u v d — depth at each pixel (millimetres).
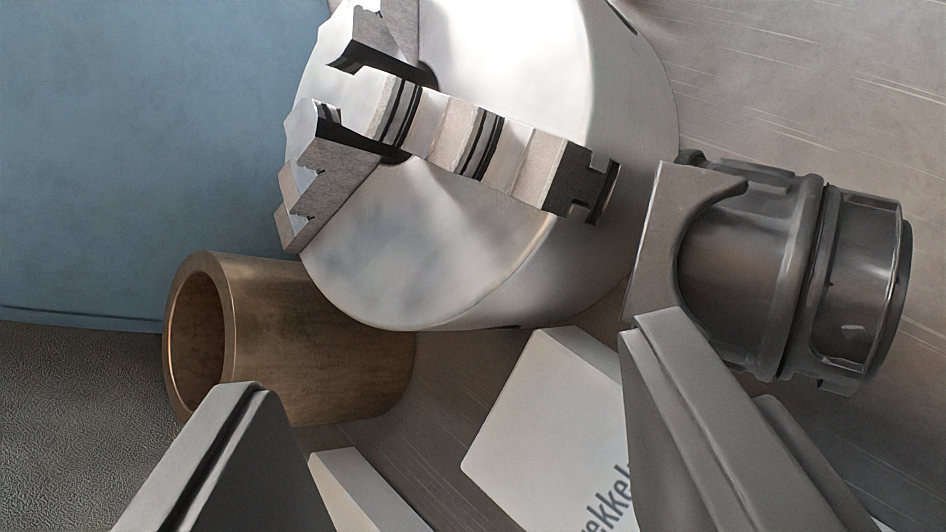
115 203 217
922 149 109
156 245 238
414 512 198
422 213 148
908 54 115
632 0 180
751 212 93
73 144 198
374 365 202
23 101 182
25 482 213
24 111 182
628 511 122
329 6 317
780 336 85
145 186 224
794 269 84
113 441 274
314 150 150
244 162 253
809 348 83
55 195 199
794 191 93
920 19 113
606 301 167
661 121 149
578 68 123
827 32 132
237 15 256
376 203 162
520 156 121
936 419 94
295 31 281
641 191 143
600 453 132
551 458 142
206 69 237
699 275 95
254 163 256
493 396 188
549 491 139
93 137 203
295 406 182
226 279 175
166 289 257
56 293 226
